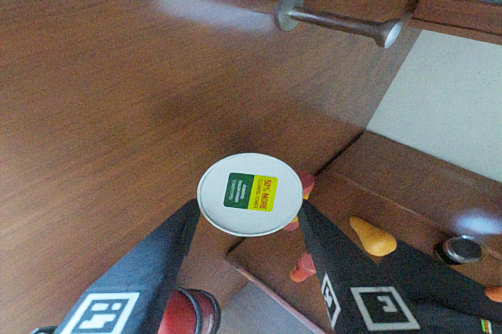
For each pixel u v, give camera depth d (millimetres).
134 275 94
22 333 231
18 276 184
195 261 457
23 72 111
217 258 555
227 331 1185
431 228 586
